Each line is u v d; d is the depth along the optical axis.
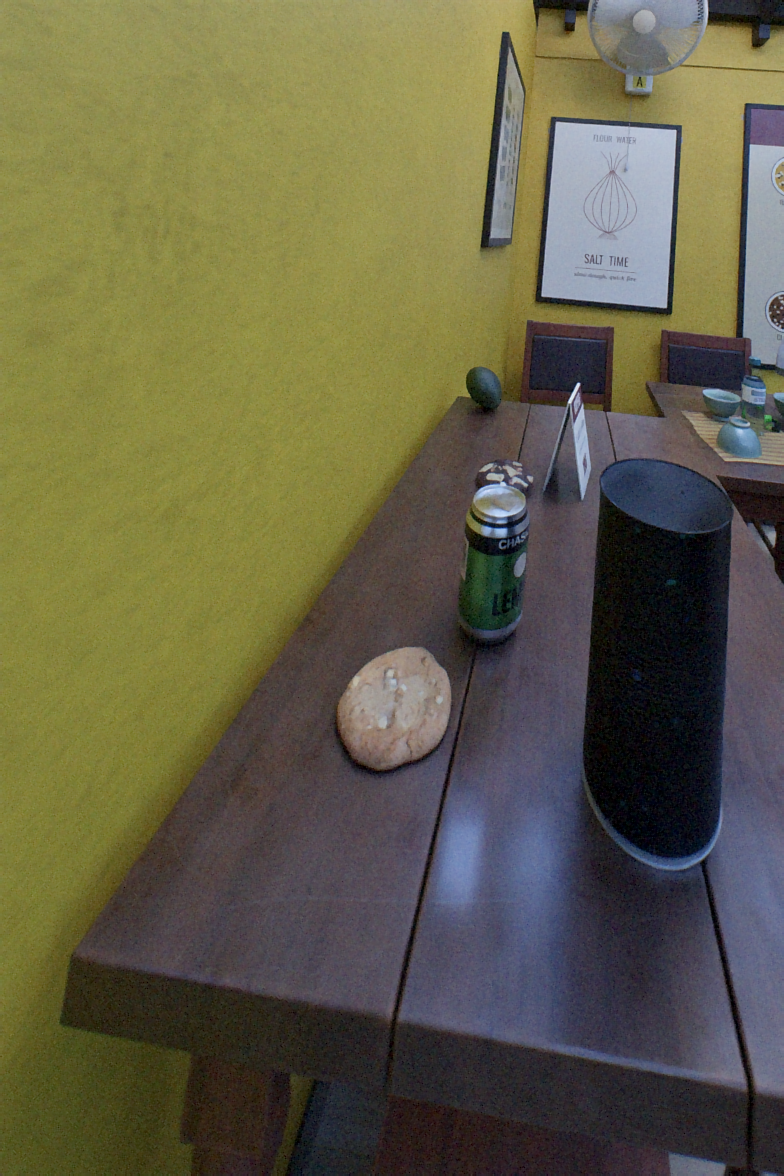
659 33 2.139
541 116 2.413
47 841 0.245
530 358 2.070
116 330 0.260
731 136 2.347
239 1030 0.222
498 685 0.385
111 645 0.272
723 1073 0.213
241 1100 0.257
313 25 0.426
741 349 2.118
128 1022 0.225
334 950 0.239
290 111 0.402
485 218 1.339
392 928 0.248
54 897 0.251
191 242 0.307
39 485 0.227
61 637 0.243
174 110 0.286
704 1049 0.219
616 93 2.405
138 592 0.288
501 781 0.318
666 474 0.396
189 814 0.287
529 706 0.370
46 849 0.244
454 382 1.134
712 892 0.273
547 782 0.320
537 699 0.377
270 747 0.327
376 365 0.637
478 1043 0.217
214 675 0.363
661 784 0.286
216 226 0.328
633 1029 0.223
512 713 0.364
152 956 0.232
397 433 0.746
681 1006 0.231
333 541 0.549
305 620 0.431
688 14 1.970
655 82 2.401
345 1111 0.646
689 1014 0.228
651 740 0.290
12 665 0.222
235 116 0.338
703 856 0.287
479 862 0.277
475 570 0.426
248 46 0.345
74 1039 0.269
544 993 0.231
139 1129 0.323
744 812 0.313
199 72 0.303
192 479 0.324
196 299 0.315
